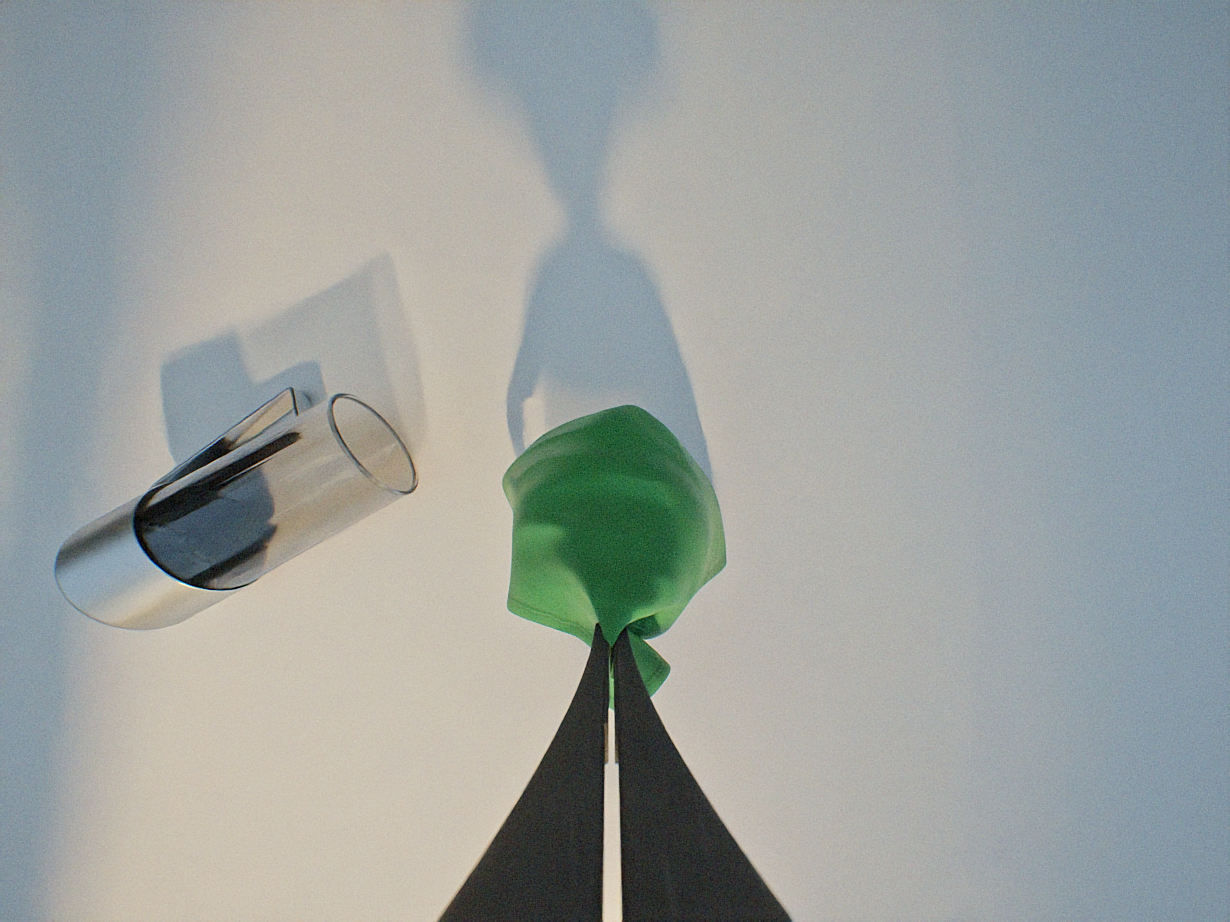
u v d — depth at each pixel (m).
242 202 0.262
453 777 0.241
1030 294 0.282
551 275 0.268
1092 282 0.285
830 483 0.265
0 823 0.228
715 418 0.265
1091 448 0.275
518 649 0.248
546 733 0.245
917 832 0.250
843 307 0.275
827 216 0.280
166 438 0.249
